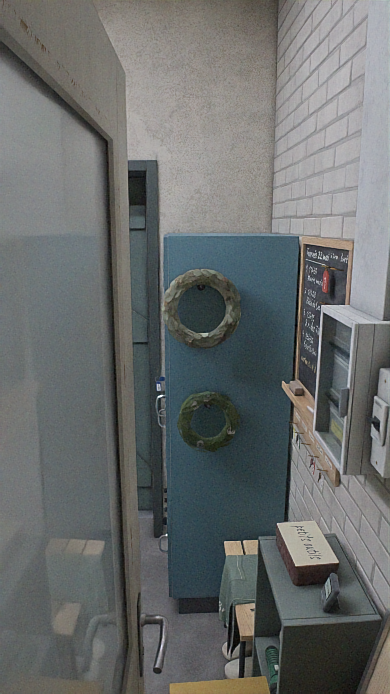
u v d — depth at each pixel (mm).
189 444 2020
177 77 2325
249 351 2026
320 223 1724
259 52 2316
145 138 2386
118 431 849
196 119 2377
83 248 592
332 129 1565
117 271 771
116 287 776
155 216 2467
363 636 1182
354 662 1202
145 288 2839
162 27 2267
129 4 2234
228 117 2383
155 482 2832
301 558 1306
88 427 622
